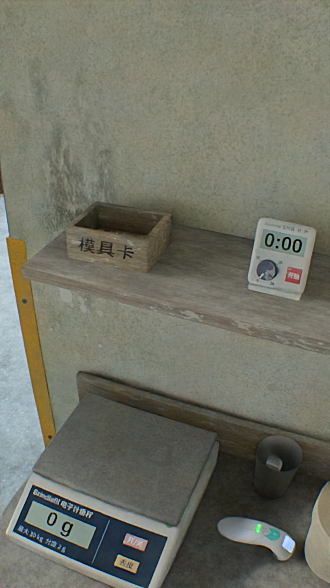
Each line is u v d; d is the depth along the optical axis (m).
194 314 0.657
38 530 0.845
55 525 0.846
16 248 1.025
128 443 0.948
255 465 1.041
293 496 0.971
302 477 1.011
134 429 0.978
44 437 1.366
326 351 0.608
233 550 0.872
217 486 0.997
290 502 0.959
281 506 0.952
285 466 0.993
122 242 0.706
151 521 0.833
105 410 1.018
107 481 0.874
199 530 0.911
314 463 0.987
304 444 0.969
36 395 1.271
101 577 0.791
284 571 0.829
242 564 0.846
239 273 0.725
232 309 0.652
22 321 1.138
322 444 0.961
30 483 0.895
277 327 0.622
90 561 0.805
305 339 0.611
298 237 0.652
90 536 0.828
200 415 1.037
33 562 0.840
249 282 0.705
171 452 0.932
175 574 0.831
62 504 0.866
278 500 0.965
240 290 0.689
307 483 0.997
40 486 0.890
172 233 0.823
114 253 0.721
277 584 0.807
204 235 0.819
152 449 0.937
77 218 0.752
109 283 0.699
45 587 0.798
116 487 0.863
